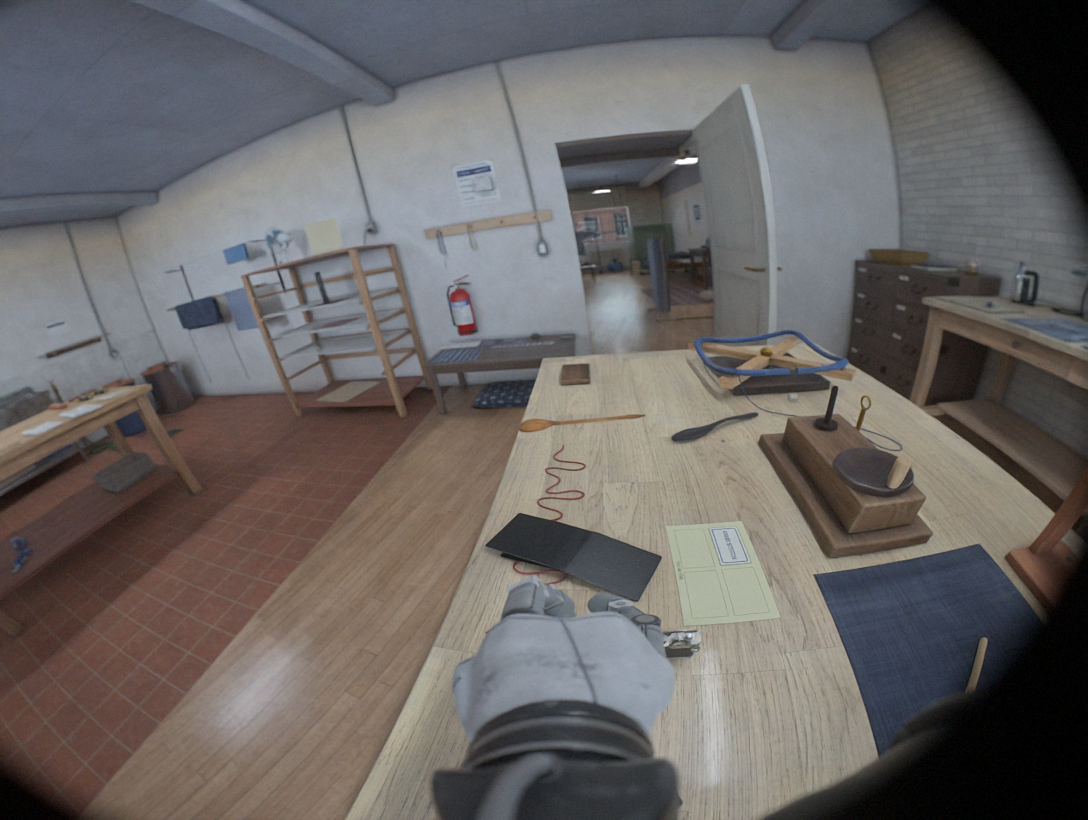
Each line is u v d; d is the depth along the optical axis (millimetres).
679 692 217
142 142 2052
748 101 1151
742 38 1475
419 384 3422
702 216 6242
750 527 381
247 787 501
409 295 3059
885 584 232
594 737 68
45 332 2903
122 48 982
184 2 773
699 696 207
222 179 2995
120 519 1881
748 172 1404
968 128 821
